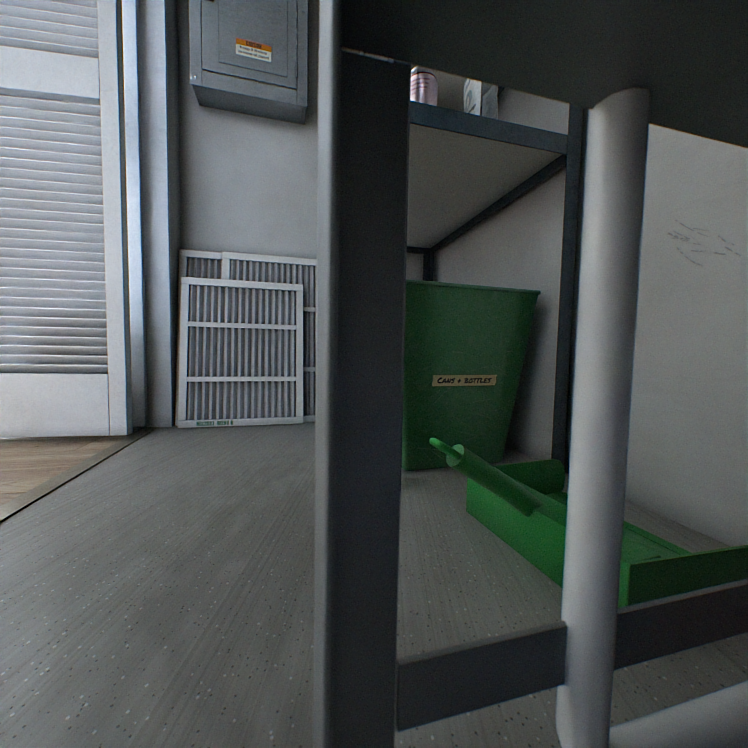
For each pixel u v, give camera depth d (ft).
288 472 2.239
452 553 1.370
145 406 3.286
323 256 0.324
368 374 0.415
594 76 0.417
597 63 0.398
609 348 0.458
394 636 0.447
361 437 0.418
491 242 3.184
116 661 0.875
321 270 0.344
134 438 2.959
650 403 1.782
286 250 3.999
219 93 3.493
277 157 3.909
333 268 0.292
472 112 2.205
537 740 0.713
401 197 0.411
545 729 0.734
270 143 3.880
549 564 1.226
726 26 0.351
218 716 0.749
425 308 2.122
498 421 2.440
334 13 0.279
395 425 0.428
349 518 0.420
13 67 2.641
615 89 0.437
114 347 2.870
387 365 0.420
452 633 0.981
